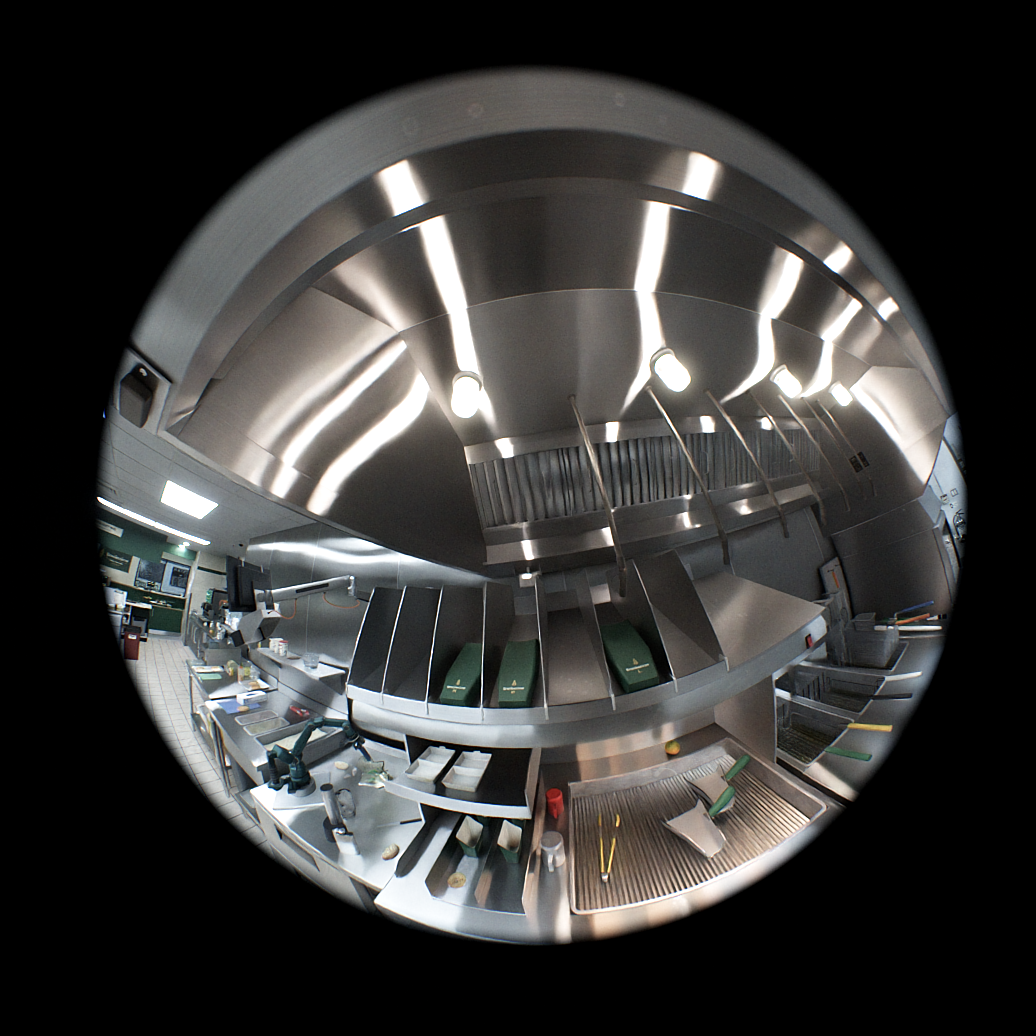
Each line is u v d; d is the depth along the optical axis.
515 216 0.187
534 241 0.253
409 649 0.515
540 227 0.217
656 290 0.426
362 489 0.359
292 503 0.203
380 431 0.425
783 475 1.014
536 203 0.163
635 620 0.545
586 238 0.247
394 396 0.481
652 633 0.431
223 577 2.596
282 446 0.191
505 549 1.147
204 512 0.960
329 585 0.900
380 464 0.421
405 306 0.373
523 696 0.352
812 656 0.534
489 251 0.266
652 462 1.029
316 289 0.189
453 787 0.345
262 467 0.158
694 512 1.089
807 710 0.354
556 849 0.210
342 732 0.770
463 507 0.919
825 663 0.477
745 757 0.341
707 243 0.197
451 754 0.510
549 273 0.366
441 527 0.687
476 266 0.304
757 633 0.353
